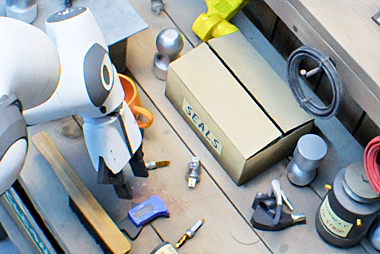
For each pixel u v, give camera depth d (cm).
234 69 155.5
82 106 113.8
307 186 159.2
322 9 126.6
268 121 150.7
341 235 148.3
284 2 129.9
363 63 122.4
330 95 173.2
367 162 126.0
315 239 152.8
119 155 131.5
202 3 179.1
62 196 142.6
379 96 121.9
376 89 121.7
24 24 87.7
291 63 130.2
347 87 127.2
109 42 144.7
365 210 141.8
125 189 135.9
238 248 147.1
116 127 129.9
